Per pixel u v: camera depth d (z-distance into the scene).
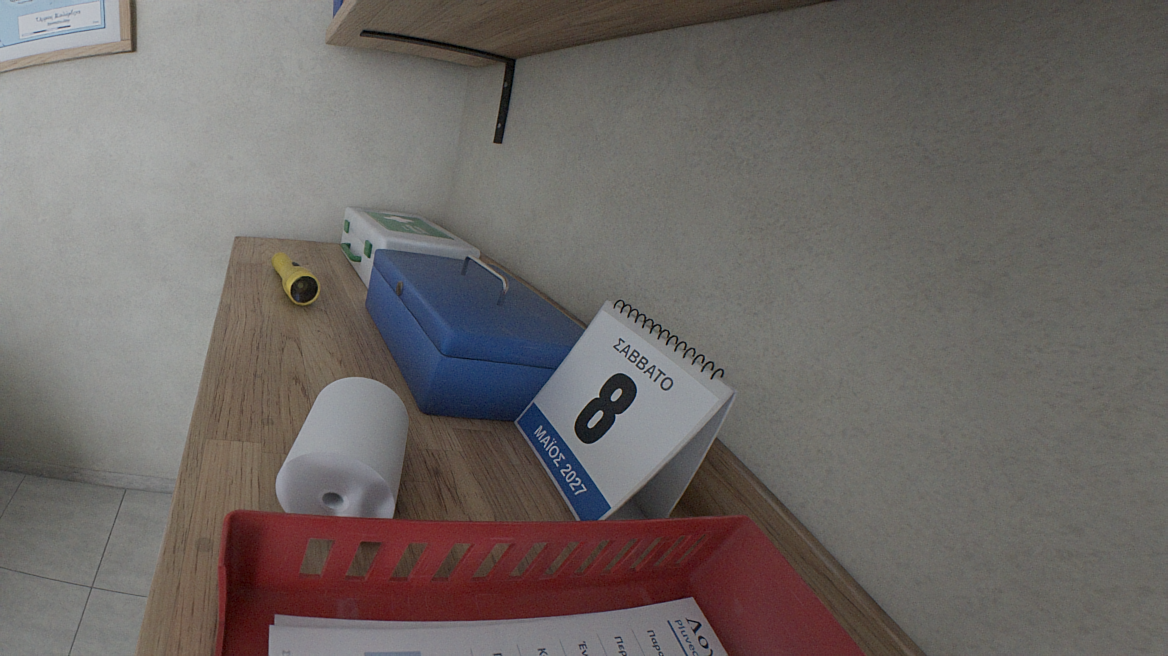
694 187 0.201
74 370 1.138
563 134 0.365
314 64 0.625
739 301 0.174
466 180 0.639
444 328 0.287
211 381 0.372
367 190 0.751
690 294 0.222
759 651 0.101
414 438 0.302
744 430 0.171
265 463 0.285
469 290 0.358
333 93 0.651
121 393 1.161
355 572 0.211
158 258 0.913
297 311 0.503
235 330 0.458
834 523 0.098
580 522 0.149
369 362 0.399
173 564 0.220
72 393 1.189
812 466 0.117
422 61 0.579
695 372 0.153
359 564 0.215
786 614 0.093
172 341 1.038
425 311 0.324
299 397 0.350
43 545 1.193
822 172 0.097
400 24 0.402
